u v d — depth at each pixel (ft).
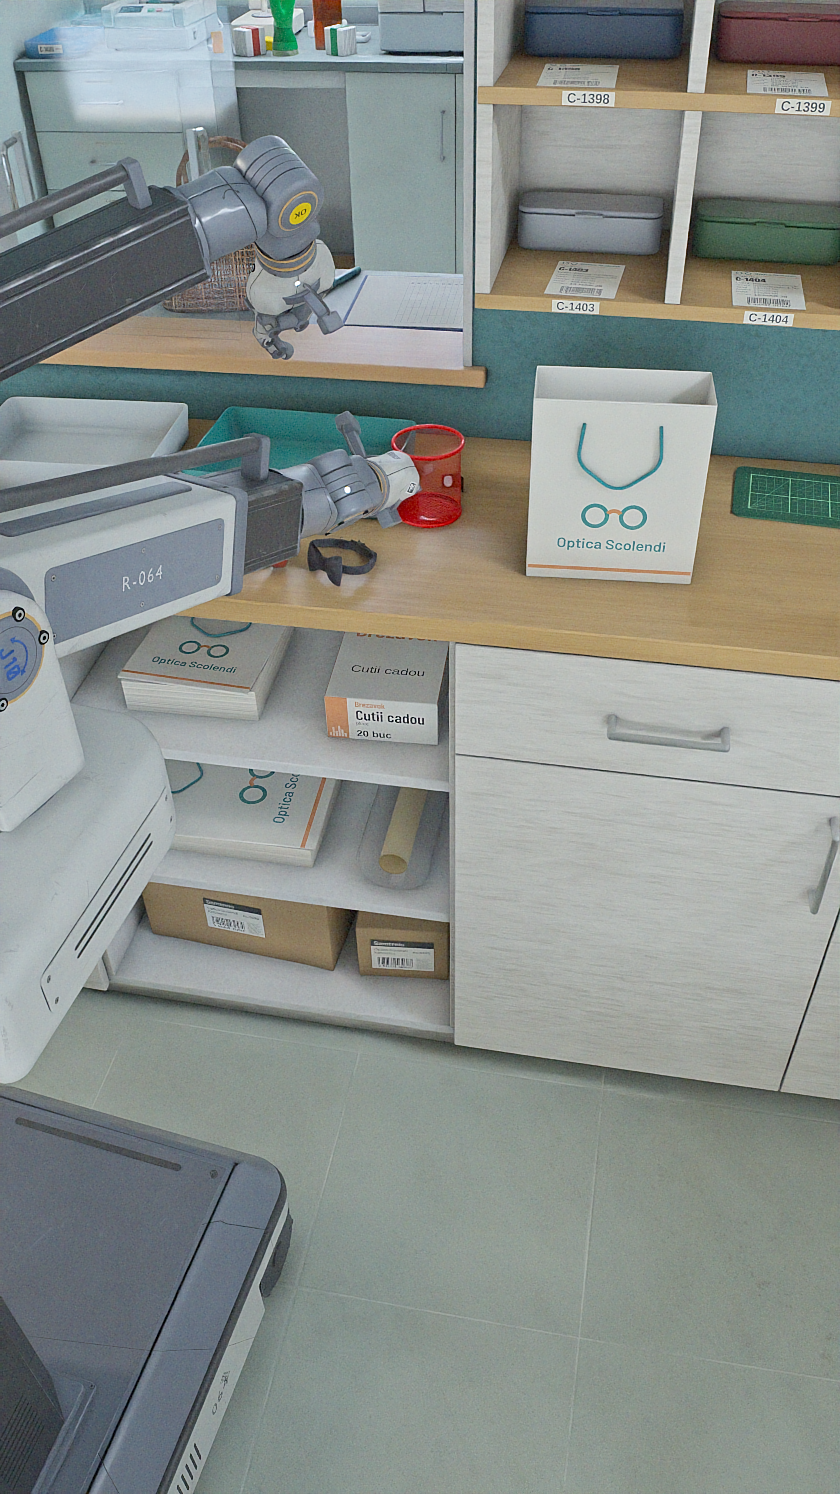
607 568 4.411
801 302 3.976
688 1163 5.806
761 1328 5.182
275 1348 5.168
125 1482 4.087
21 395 5.685
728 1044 5.589
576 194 4.427
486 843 4.999
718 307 3.955
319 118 14.263
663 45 3.878
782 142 4.303
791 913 4.926
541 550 4.394
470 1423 4.914
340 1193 5.729
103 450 5.327
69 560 2.592
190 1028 6.484
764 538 4.654
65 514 2.715
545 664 4.322
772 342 4.834
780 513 4.779
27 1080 6.244
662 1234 5.531
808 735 4.303
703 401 4.219
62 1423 4.080
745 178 4.411
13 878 2.450
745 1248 5.466
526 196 4.417
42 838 2.538
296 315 3.977
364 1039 6.409
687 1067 5.770
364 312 5.805
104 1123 5.096
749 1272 5.378
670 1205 5.641
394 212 12.914
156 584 2.885
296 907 6.044
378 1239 5.547
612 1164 5.814
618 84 3.636
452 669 4.506
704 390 4.191
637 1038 5.691
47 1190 4.845
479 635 4.285
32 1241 4.676
